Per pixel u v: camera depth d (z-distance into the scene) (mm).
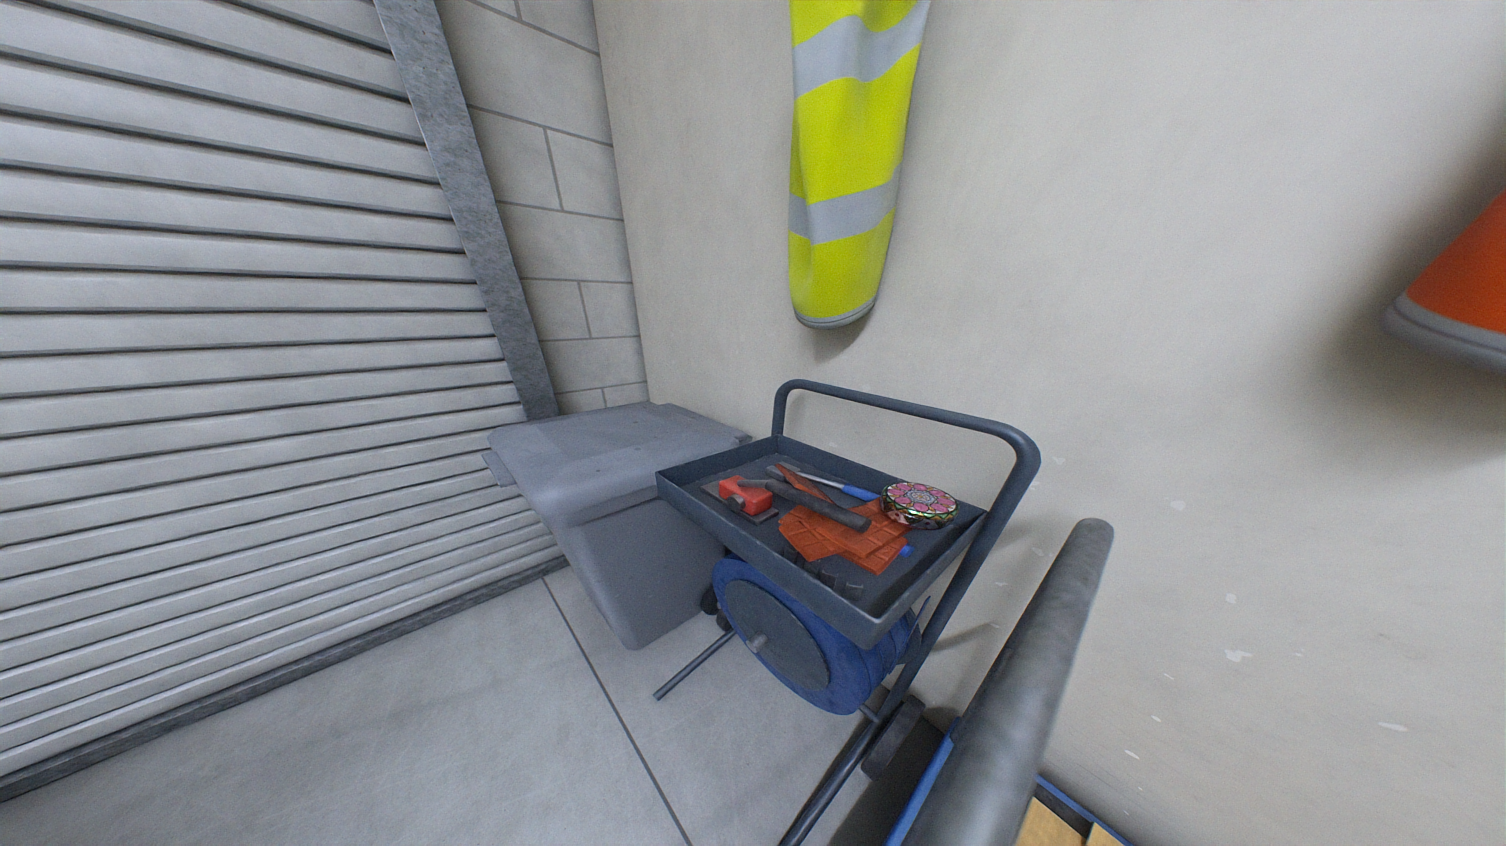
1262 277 314
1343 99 263
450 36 681
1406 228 264
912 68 352
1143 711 508
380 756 762
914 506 425
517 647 1002
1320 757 397
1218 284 332
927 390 563
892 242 521
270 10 528
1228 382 348
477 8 687
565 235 933
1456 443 279
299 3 538
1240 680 421
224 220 575
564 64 795
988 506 561
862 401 542
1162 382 379
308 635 893
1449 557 299
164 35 492
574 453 682
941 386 545
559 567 1268
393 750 772
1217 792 479
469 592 1118
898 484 479
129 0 465
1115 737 550
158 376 598
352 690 885
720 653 999
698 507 472
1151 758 523
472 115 741
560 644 1013
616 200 973
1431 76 240
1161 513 418
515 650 993
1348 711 370
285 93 562
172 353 602
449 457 933
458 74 706
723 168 691
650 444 734
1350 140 266
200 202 556
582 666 955
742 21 561
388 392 792
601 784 726
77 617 652
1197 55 298
